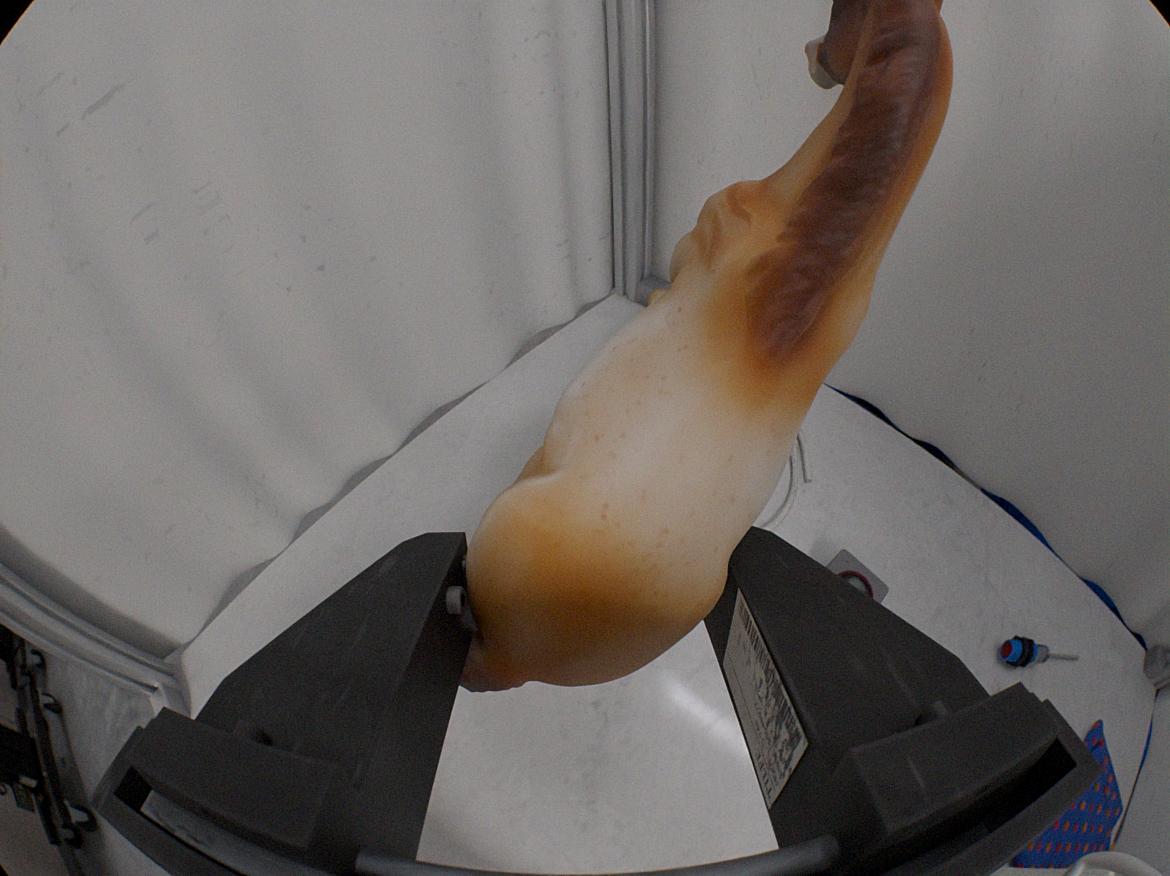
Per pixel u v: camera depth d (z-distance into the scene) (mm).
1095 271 148
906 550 308
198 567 276
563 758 244
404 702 61
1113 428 190
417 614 77
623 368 85
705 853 200
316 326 268
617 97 317
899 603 284
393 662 65
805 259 60
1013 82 117
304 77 161
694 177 364
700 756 240
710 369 75
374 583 86
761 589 83
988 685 230
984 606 269
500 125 287
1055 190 146
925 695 50
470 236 322
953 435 341
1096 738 153
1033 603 259
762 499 85
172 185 139
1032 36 77
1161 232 80
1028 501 300
